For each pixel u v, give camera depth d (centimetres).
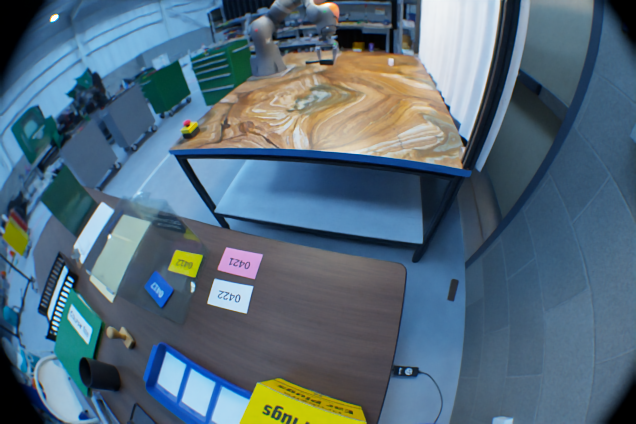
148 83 246.7
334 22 84.8
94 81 212.4
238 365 32.7
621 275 12.8
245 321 38.4
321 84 112.4
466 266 111.5
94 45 609.5
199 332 36.6
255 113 95.5
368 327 36.5
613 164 17.6
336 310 39.2
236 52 206.3
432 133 75.0
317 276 43.8
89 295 39.4
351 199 122.4
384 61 144.7
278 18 104.7
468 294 99.6
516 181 87.2
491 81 38.1
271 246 49.0
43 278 40.1
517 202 68.3
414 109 87.7
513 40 26.5
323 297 41.0
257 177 140.4
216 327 37.5
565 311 29.9
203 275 45.0
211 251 49.0
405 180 128.6
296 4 95.8
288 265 45.8
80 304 33.6
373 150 69.6
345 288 41.8
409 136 74.0
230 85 231.6
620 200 15.8
